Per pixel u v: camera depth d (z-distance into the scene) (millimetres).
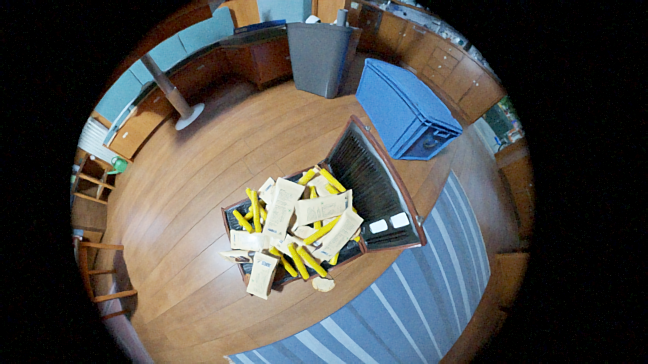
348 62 464
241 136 637
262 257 384
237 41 359
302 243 410
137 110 398
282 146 611
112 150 373
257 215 422
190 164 608
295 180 525
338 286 462
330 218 431
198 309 415
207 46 432
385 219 329
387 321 398
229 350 358
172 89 436
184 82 593
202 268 473
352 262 484
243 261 438
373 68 428
